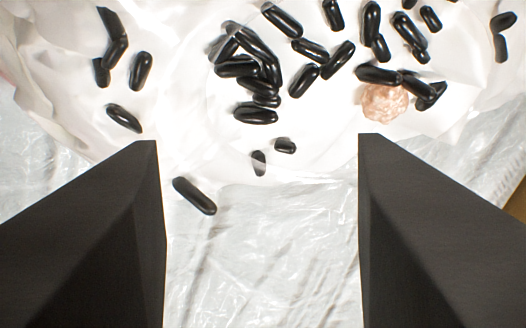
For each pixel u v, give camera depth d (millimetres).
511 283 67
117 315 81
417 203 81
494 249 72
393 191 83
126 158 94
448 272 69
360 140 96
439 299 67
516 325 61
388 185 85
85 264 74
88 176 89
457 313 63
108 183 88
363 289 96
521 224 76
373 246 84
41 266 72
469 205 80
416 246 73
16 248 75
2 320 64
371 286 87
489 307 64
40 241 76
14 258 73
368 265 88
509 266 69
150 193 94
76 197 85
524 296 65
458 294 66
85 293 74
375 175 87
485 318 62
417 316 73
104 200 84
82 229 78
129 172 90
